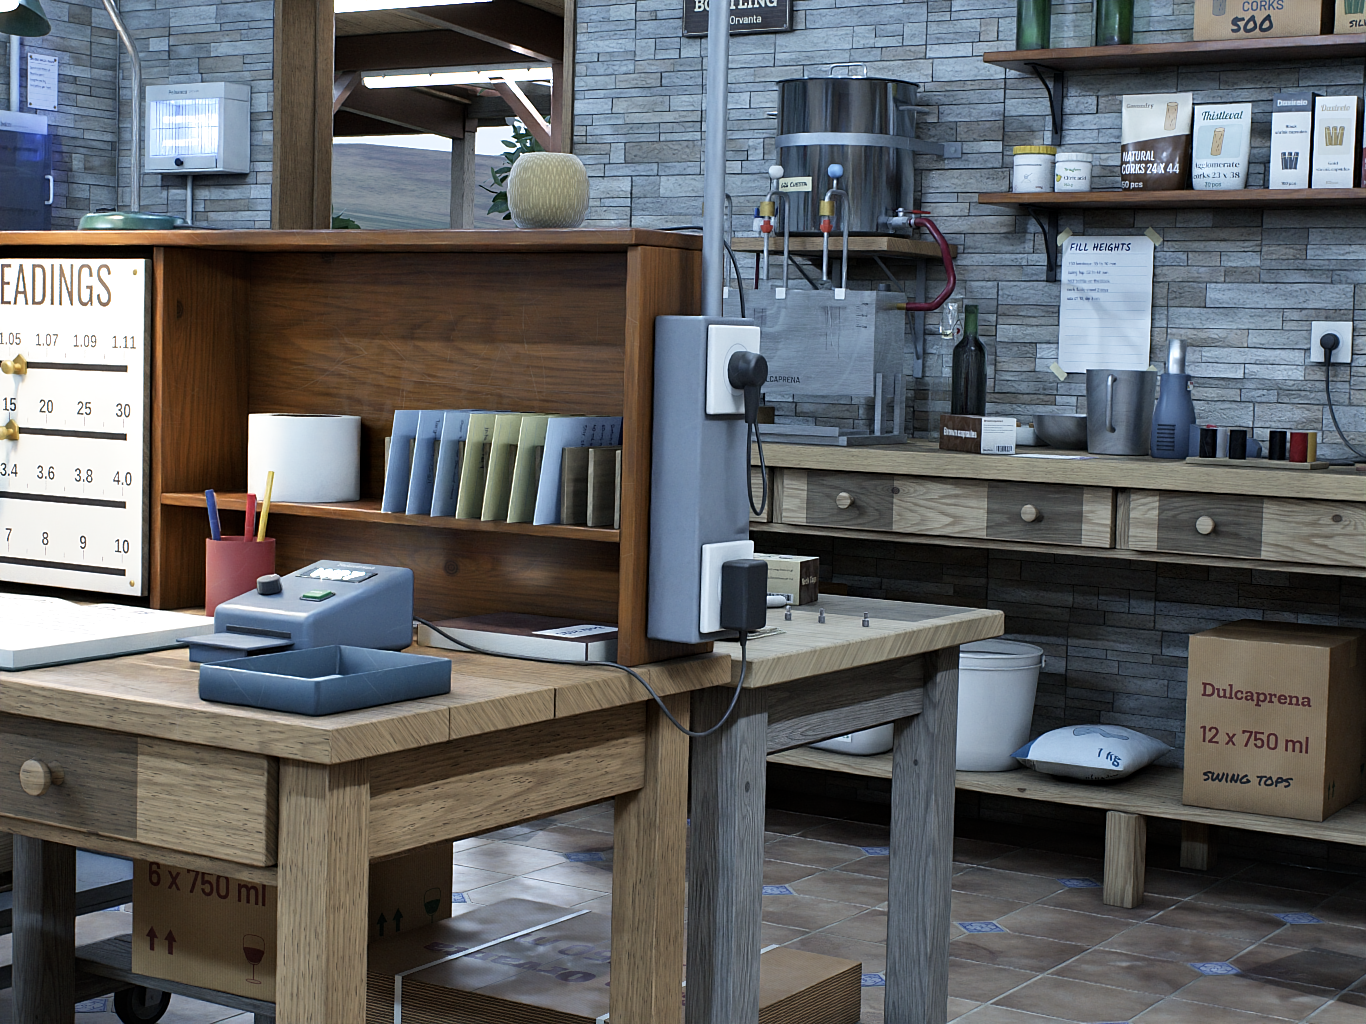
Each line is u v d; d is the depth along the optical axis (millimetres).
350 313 2525
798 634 2541
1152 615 4951
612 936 2288
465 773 2015
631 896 2274
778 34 5395
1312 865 4781
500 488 2261
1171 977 3915
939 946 2824
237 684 1888
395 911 3086
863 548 5330
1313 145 4621
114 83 6586
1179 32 4859
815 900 4395
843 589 5152
